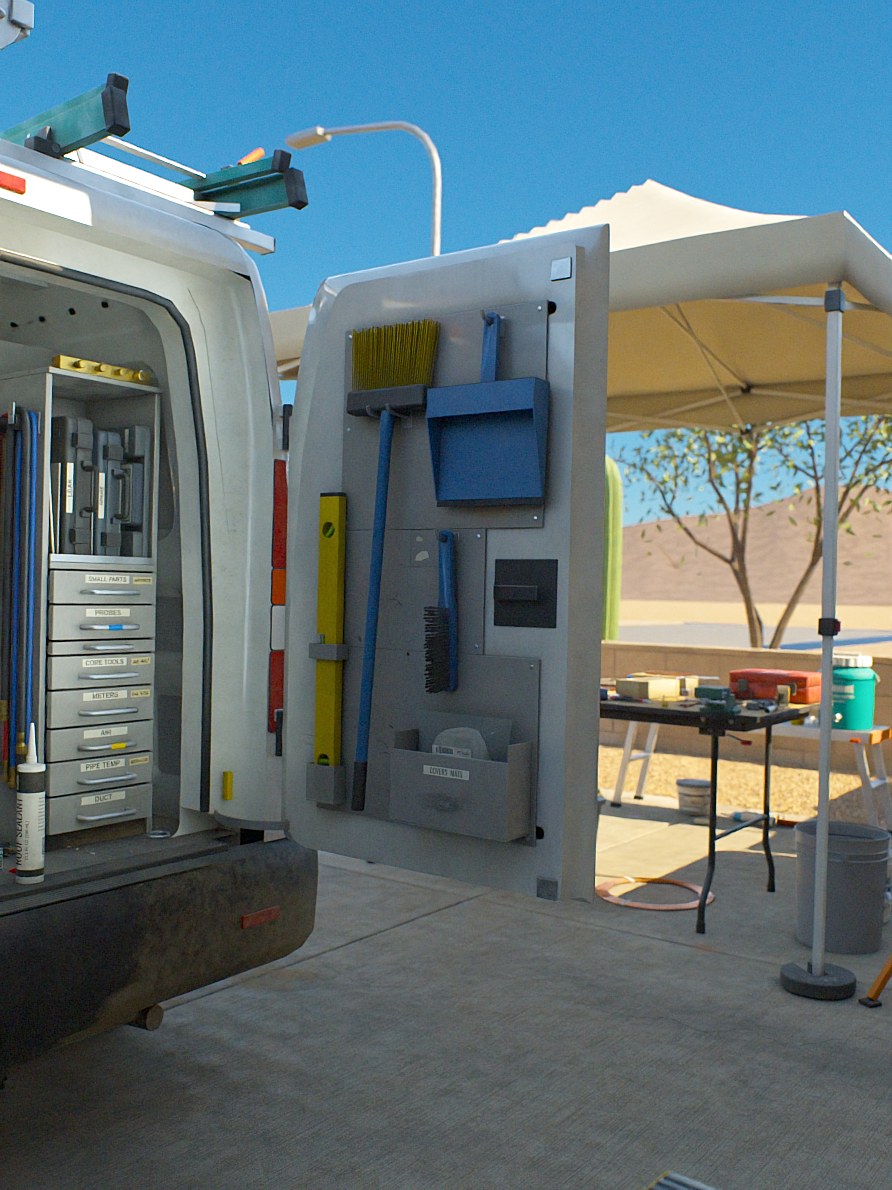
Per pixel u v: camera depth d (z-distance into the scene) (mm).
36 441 2224
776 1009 3004
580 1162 2172
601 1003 3029
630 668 8158
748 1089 2509
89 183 2329
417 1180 2092
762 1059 2675
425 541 2099
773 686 4000
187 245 2227
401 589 2132
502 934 3623
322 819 2255
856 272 3203
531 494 1934
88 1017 2009
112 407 2534
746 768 7193
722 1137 2282
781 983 3172
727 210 3914
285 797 2372
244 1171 2108
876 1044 2773
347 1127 2295
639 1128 2316
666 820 5502
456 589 2056
